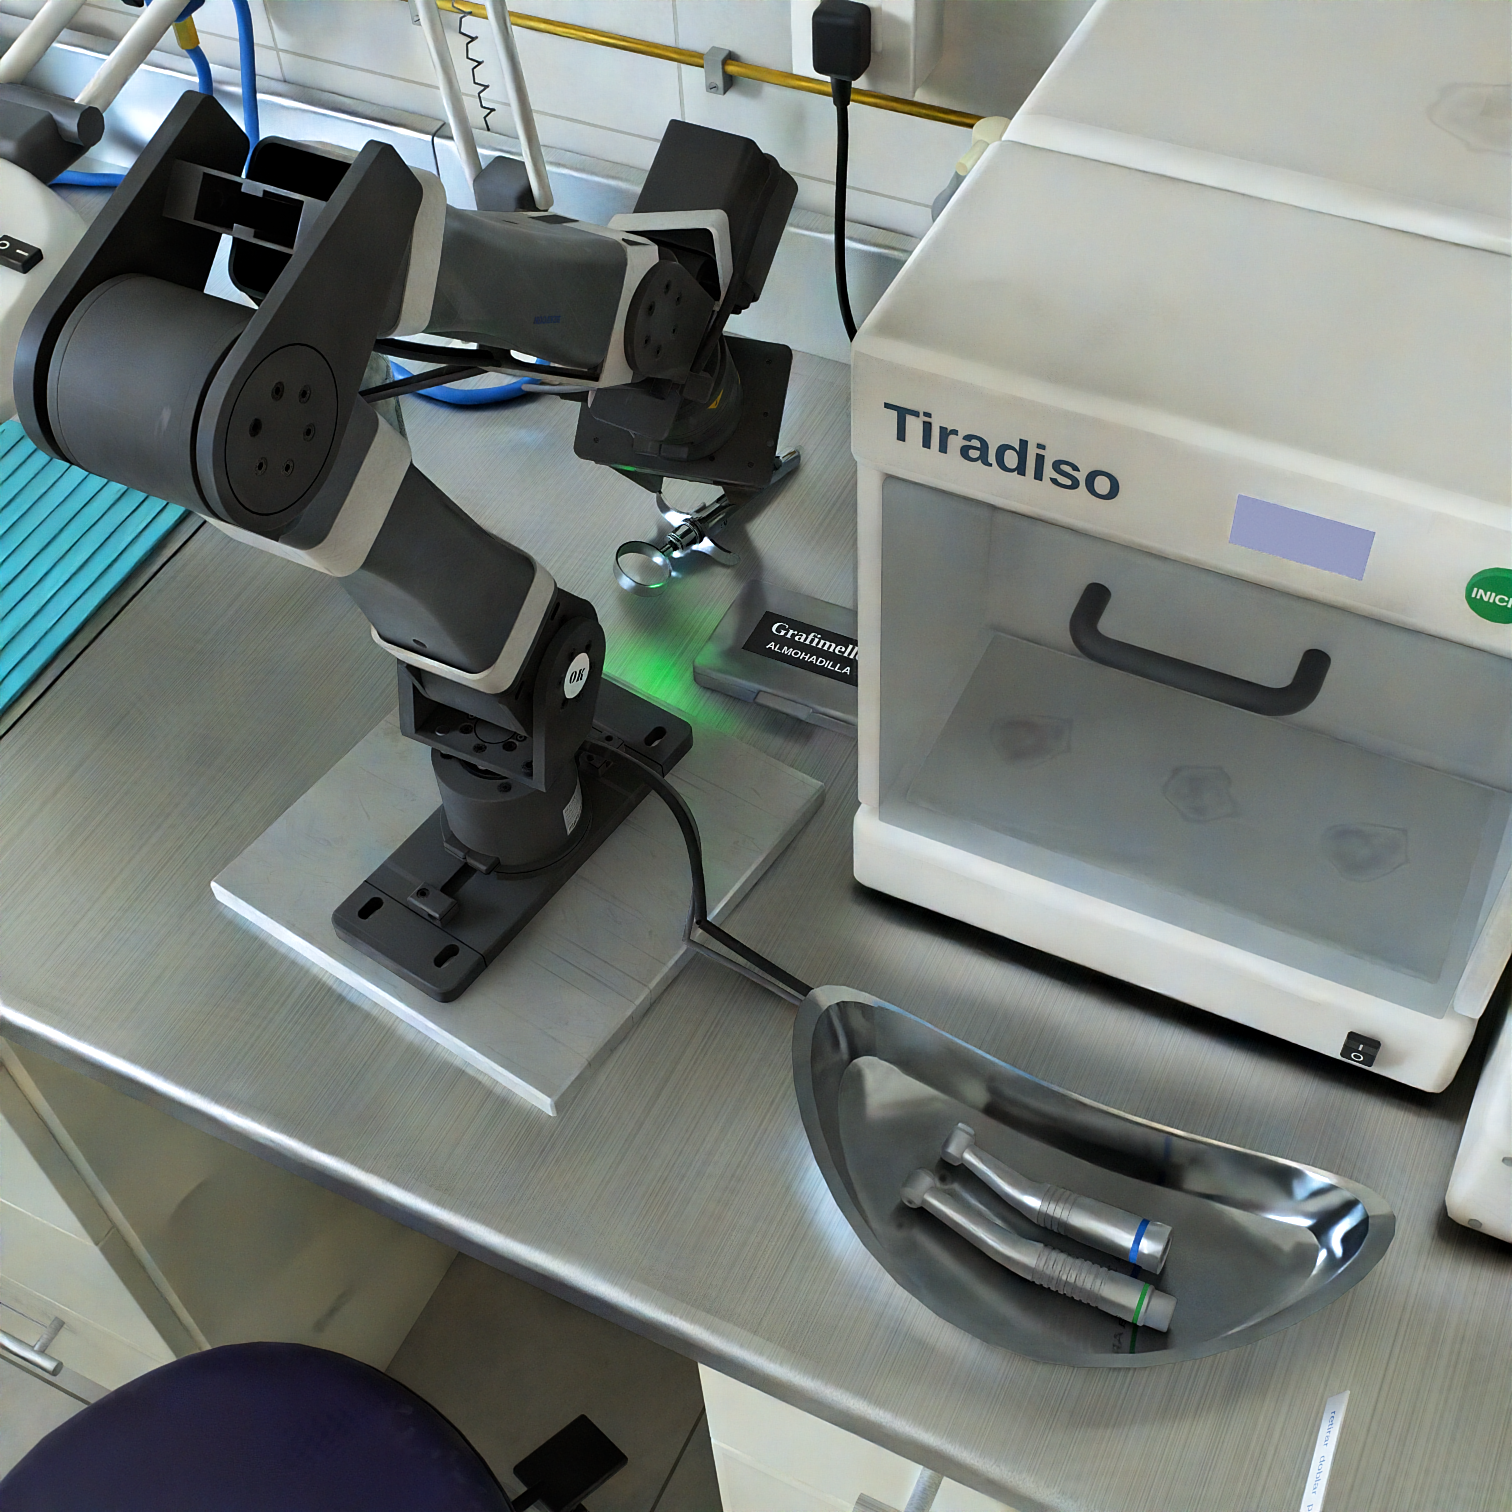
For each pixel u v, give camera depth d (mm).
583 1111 834
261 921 895
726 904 888
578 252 721
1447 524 590
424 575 692
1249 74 743
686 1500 1607
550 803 862
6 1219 1293
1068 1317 764
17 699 1006
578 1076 832
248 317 564
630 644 1013
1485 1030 841
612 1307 783
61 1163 1164
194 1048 863
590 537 1067
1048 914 838
